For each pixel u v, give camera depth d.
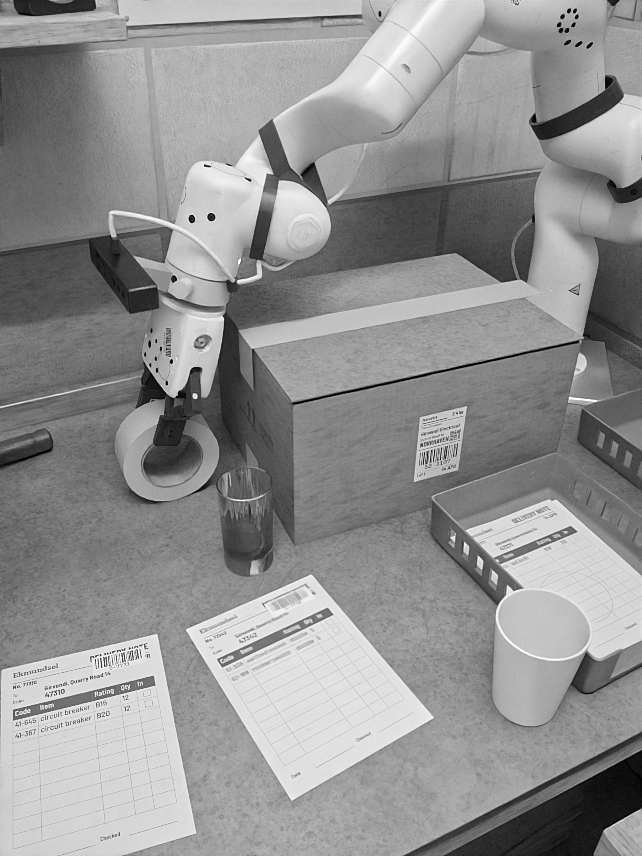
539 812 1.225
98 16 0.706
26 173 0.920
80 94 0.902
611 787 1.328
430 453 0.877
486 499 0.909
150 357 0.862
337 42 1.006
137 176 0.981
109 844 0.591
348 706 0.697
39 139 0.908
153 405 0.902
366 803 0.621
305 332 0.881
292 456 0.802
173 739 0.668
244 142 1.020
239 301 0.950
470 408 0.866
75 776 0.638
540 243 1.080
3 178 0.912
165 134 0.969
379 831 0.602
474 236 1.274
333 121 0.816
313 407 0.777
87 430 1.062
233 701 0.700
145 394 0.900
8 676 0.720
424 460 0.879
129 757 0.653
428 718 0.687
